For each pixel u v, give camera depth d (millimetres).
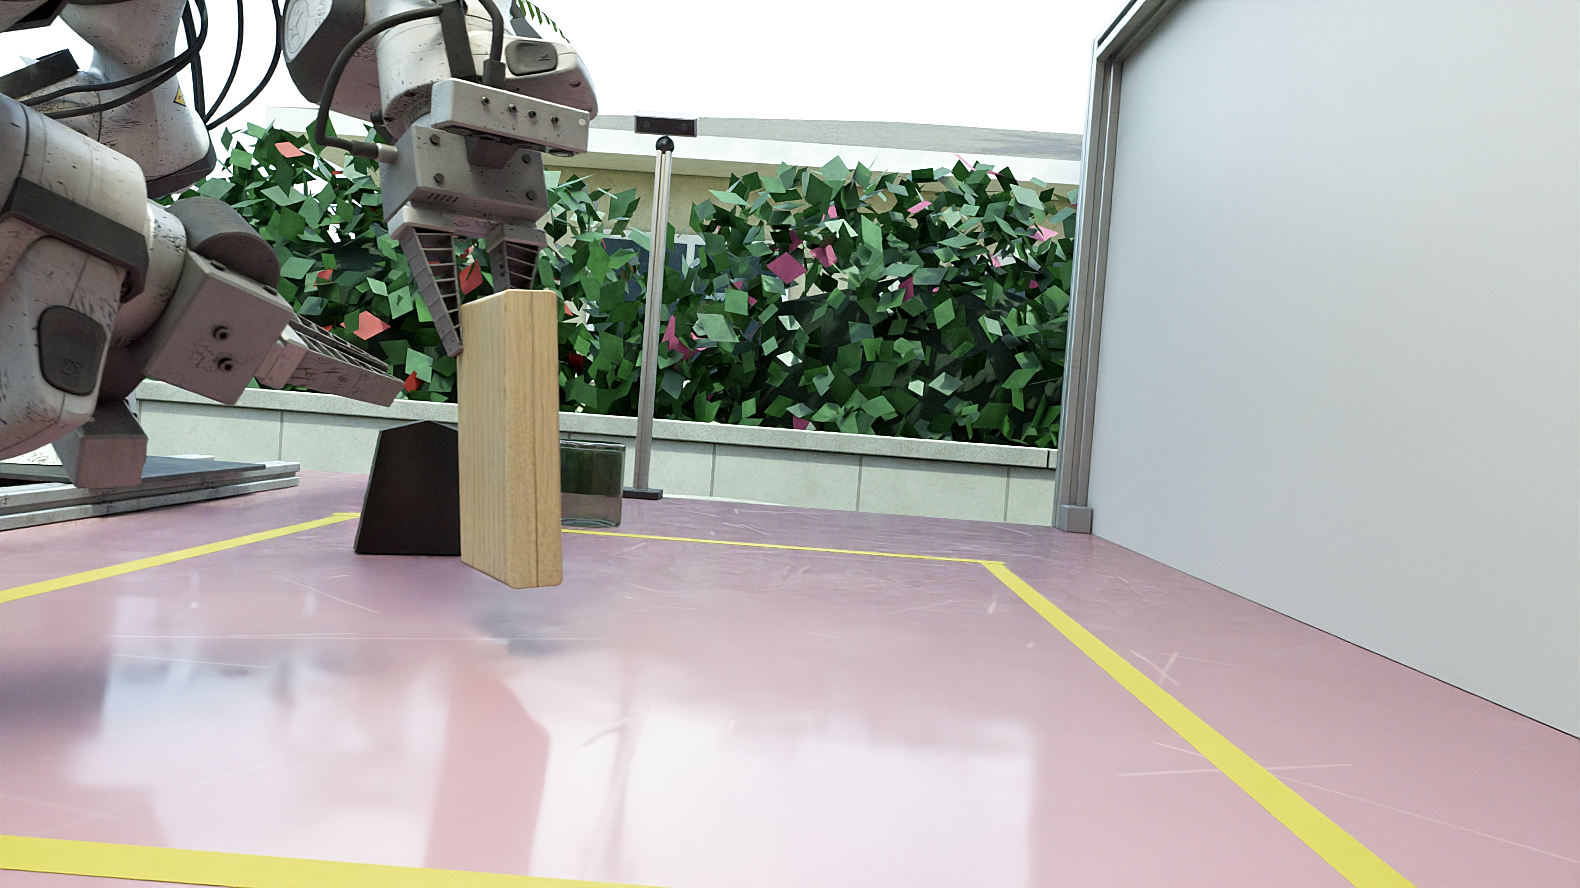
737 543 1203
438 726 485
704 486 3180
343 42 743
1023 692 627
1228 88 1219
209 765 417
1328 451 928
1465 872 404
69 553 840
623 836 379
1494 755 568
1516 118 711
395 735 468
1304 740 569
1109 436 1579
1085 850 397
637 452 1666
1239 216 1160
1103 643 790
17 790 379
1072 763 500
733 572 995
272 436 3219
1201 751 534
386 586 803
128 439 479
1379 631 828
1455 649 733
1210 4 1297
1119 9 1539
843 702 576
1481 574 712
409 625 680
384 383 580
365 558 920
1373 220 883
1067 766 495
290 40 776
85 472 474
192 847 345
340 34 740
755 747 489
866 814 417
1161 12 1449
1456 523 743
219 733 454
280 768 419
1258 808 458
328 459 3215
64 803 371
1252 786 486
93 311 437
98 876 320
